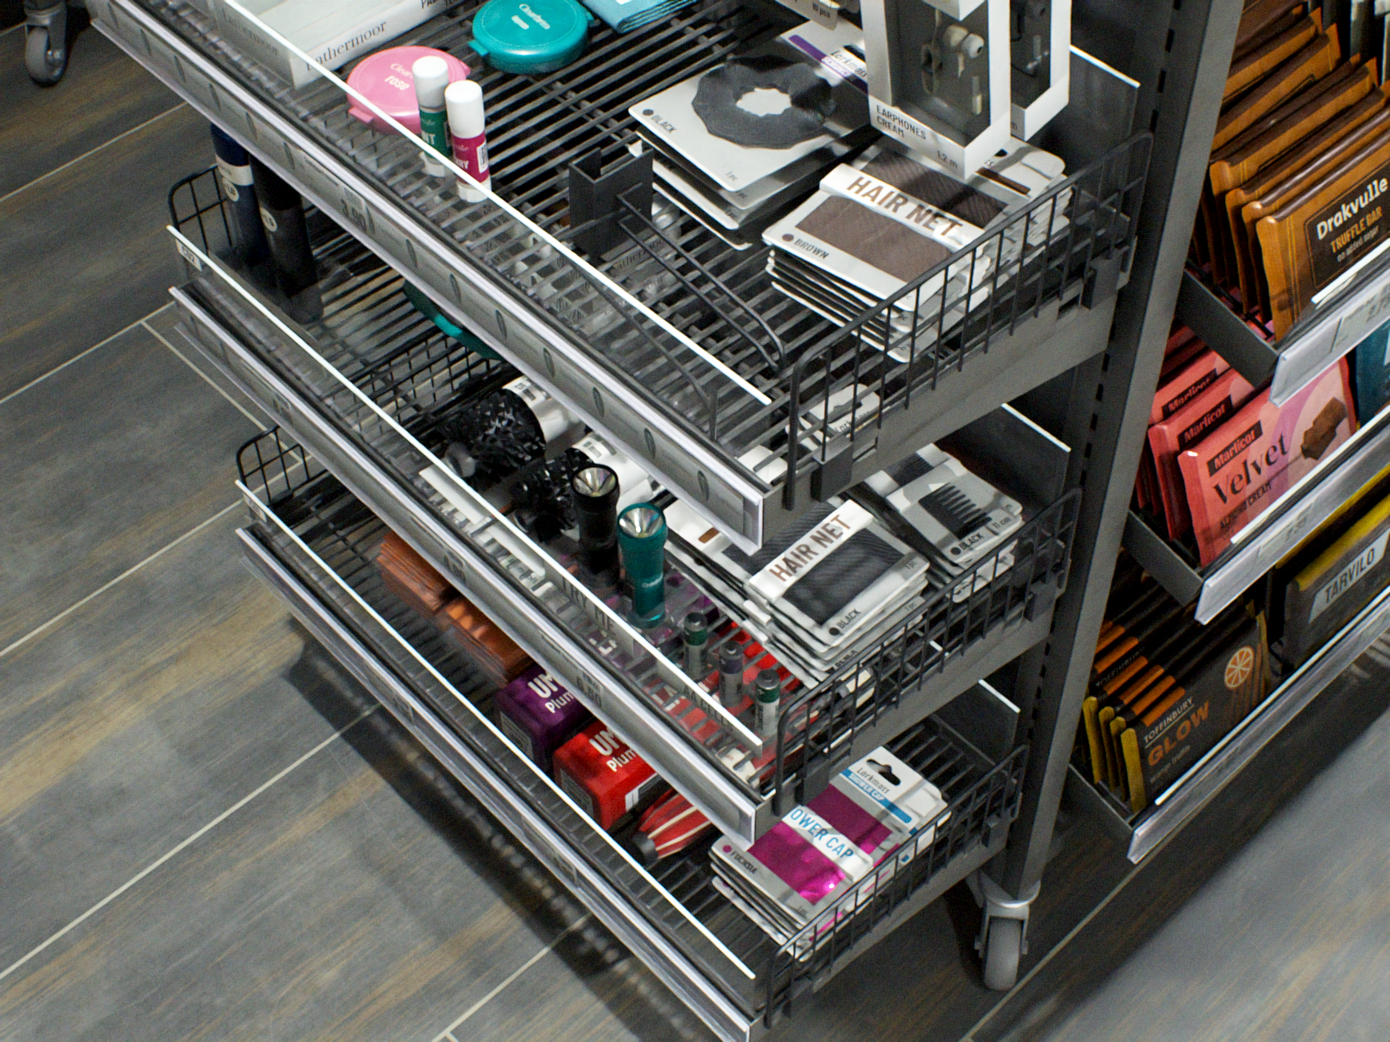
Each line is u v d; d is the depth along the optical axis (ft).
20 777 5.880
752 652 4.907
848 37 3.679
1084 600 4.255
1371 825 5.721
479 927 5.533
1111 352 3.755
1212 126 3.372
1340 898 5.561
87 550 6.474
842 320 3.356
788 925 4.512
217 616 6.284
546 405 4.262
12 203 7.667
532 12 3.889
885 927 4.674
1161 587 4.957
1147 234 3.511
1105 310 3.655
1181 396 4.091
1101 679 4.783
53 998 5.393
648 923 4.595
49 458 6.753
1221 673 4.883
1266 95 3.663
